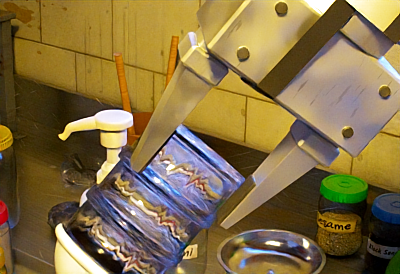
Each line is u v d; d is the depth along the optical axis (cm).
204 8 41.6
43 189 133.4
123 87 119.3
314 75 38.7
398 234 108.5
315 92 39.1
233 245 111.5
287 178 43.5
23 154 146.9
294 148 42.6
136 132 132.3
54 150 149.1
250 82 40.5
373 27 37.4
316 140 42.2
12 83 152.2
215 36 37.4
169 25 134.4
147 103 142.9
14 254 109.2
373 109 39.9
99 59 147.4
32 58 159.5
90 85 150.9
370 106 39.8
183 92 40.5
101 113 89.5
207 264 112.3
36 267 107.2
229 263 109.1
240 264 109.8
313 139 42.1
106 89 148.5
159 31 136.2
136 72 142.4
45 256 112.8
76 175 133.9
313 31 37.2
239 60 37.9
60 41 152.8
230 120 132.3
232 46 37.6
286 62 37.9
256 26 37.3
